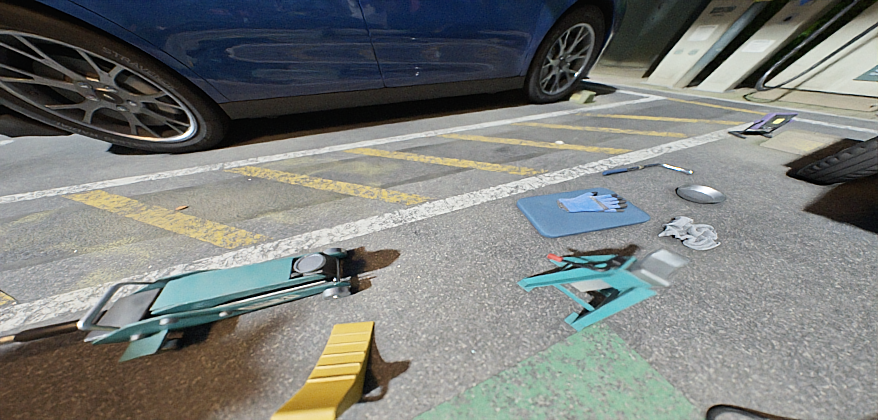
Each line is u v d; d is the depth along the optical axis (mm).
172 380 361
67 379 365
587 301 453
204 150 1130
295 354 387
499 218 664
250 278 377
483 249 569
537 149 1055
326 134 1283
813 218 635
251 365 376
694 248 553
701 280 486
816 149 920
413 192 784
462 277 504
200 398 342
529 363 369
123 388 354
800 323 411
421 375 360
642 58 2503
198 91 941
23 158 1096
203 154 1090
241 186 841
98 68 772
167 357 388
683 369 359
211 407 333
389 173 898
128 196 801
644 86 2217
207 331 421
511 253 556
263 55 886
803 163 893
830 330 400
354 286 491
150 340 359
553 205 677
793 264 513
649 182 804
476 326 418
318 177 884
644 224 630
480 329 414
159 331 370
